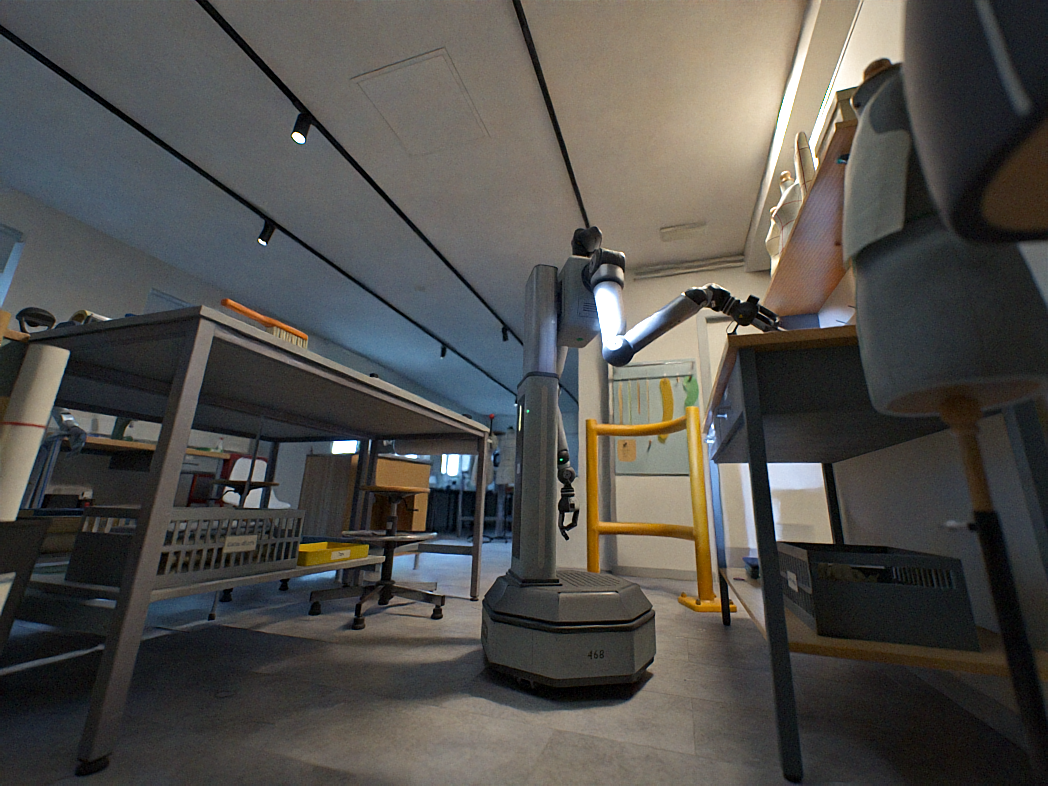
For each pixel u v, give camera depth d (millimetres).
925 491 1291
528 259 3832
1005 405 669
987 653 837
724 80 2191
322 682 1212
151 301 3963
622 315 1395
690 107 2343
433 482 7537
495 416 10550
